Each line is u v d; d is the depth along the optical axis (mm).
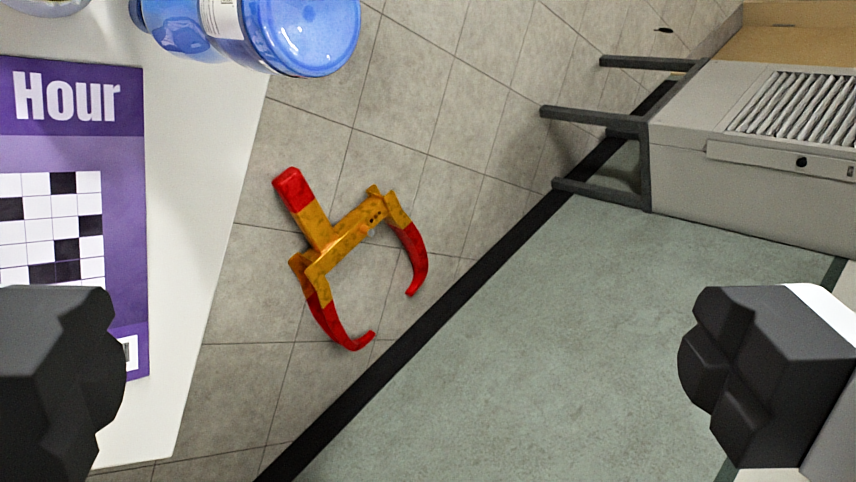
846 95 1717
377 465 1559
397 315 1873
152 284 519
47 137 428
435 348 1831
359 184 1616
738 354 72
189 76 495
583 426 1492
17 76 407
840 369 64
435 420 1621
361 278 1715
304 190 1405
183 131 504
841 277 1646
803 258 1735
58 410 57
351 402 1747
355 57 1499
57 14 377
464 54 1783
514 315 1854
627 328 1700
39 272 447
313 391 1696
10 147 414
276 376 1584
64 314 61
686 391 82
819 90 1752
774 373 65
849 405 65
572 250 2027
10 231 427
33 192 431
